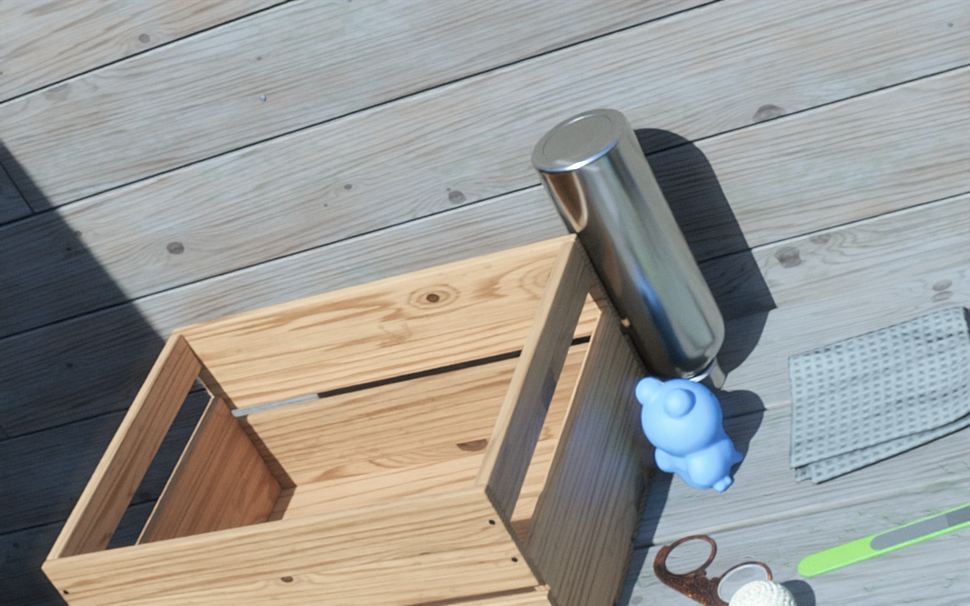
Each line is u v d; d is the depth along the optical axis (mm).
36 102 1862
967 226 1739
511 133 1777
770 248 1795
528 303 1706
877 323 1732
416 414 1818
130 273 1963
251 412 2043
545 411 1546
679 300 1686
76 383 2068
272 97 1806
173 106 1834
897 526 1524
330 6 1736
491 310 1721
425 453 1846
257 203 1880
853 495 1573
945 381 1611
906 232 1756
